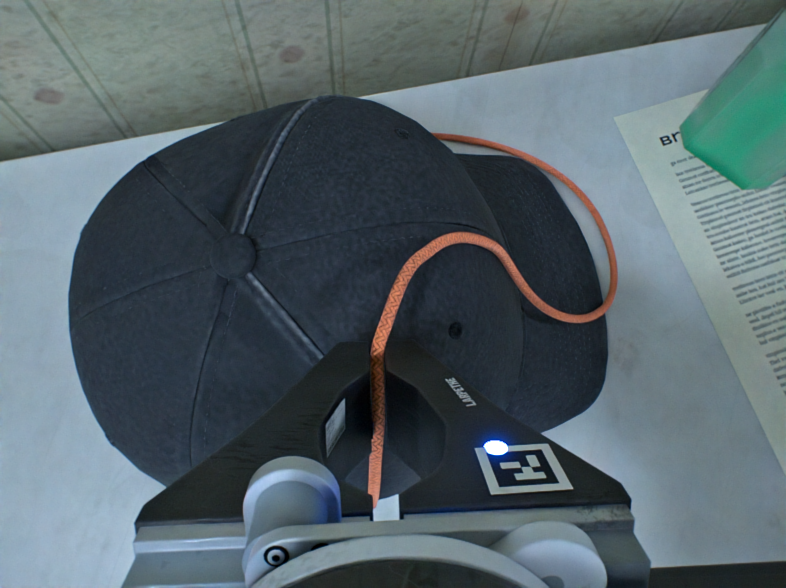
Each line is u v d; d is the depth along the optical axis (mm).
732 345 334
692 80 376
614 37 396
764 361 332
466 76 400
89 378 221
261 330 202
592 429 319
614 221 350
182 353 202
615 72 375
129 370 210
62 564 292
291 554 87
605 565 100
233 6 297
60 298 325
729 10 397
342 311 198
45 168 343
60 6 273
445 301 209
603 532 107
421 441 155
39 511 298
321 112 230
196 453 212
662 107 370
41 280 327
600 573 86
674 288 341
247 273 200
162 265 207
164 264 207
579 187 354
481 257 227
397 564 76
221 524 108
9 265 328
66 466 304
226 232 205
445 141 358
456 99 366
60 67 309
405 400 159
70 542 295
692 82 376
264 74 351
